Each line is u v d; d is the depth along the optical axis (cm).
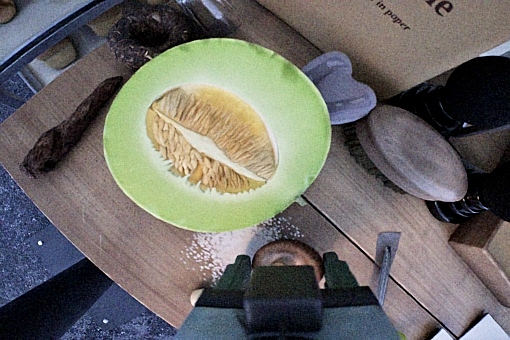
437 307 25.0
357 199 24.6
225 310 10.8
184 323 9.8
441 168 19.1
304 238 23.4
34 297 39.0
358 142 22.9
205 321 9.9
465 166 23.9
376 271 24.2
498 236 23.5
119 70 22.4
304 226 23.5
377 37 18.9
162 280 21.1
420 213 25.7
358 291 11.6
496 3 10.4
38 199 20.0
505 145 29.4
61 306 41.6
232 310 10.8
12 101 39.0
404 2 14.5
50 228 82.7
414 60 18.1
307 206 23.8
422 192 19.9
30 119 20.6
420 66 18.0
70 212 20.4
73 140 20.0
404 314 24.3
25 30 37.2
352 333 8.3
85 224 20.5
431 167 19.0
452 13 12.7
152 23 20.2
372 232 24.6
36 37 35.6
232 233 22.4
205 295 12.5
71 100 21.4
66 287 47.5
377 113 19.2
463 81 17.1
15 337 28.3
